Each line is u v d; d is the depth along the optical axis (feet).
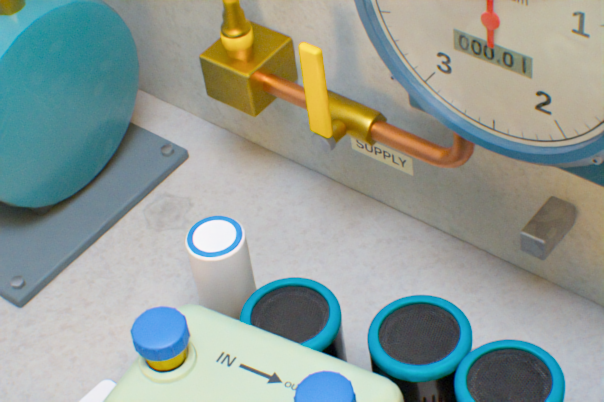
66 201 4.348
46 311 4.077
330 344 3.448
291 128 4.292
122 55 4.213
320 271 4.062
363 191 4.254
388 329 3.429
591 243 3.693
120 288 4.108
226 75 3.936
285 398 2.972
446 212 4.038
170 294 4.067
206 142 4.529
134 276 4.136
